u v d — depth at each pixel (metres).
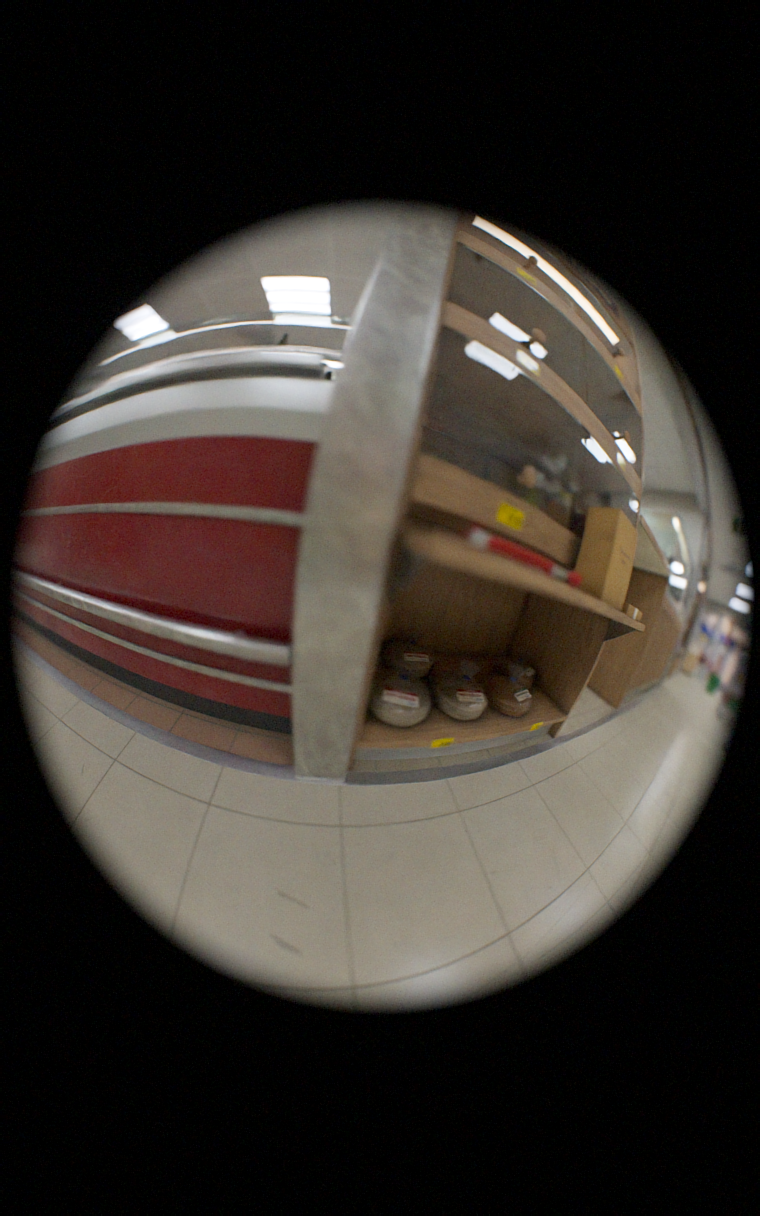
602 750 0.564
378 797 0.426
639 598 0.797
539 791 0.442
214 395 0.221
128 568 0.285
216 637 0.325
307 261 0.468
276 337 1.197
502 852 0.293
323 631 0.318
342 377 0.211
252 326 0.990
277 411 0.259
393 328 0.189
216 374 0.216
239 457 0.284
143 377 0.148
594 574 0.325
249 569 0.347
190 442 0.251
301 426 0.282
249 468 0.295
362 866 0.269
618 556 0.288
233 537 0.325
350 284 0.693
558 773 0.495
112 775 0.187
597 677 1.042
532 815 0.372
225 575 0.342
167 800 0.233
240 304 0.705
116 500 0.234
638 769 0.416
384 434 0.247
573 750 0.588
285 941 0.111
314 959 0.095
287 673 0.421
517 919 0.145
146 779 0.238
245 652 0.336
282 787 0.388
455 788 0.470
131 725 0.314
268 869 0.217
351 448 0.247
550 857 0.251
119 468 0.215
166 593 0.324
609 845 0.213
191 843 0.191
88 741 0.193
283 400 0.253
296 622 0.307
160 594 0.321
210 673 0.387
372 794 0.431
